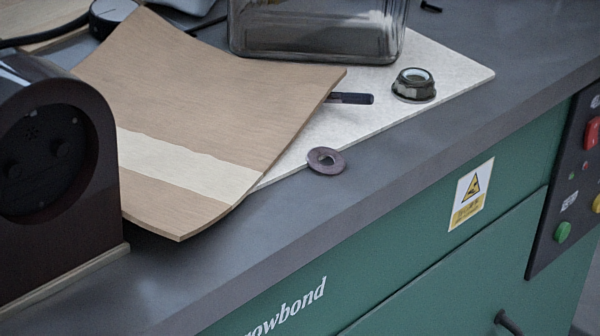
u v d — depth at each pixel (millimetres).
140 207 689
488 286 1090
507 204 1032
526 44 979
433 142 824
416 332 997
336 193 755
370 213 772
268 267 697
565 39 995
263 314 762
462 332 1097
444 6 1032
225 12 979
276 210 732
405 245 894
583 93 1023
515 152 983
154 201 704
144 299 645
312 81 835
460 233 975
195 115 807
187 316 650
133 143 772
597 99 1061
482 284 1073
